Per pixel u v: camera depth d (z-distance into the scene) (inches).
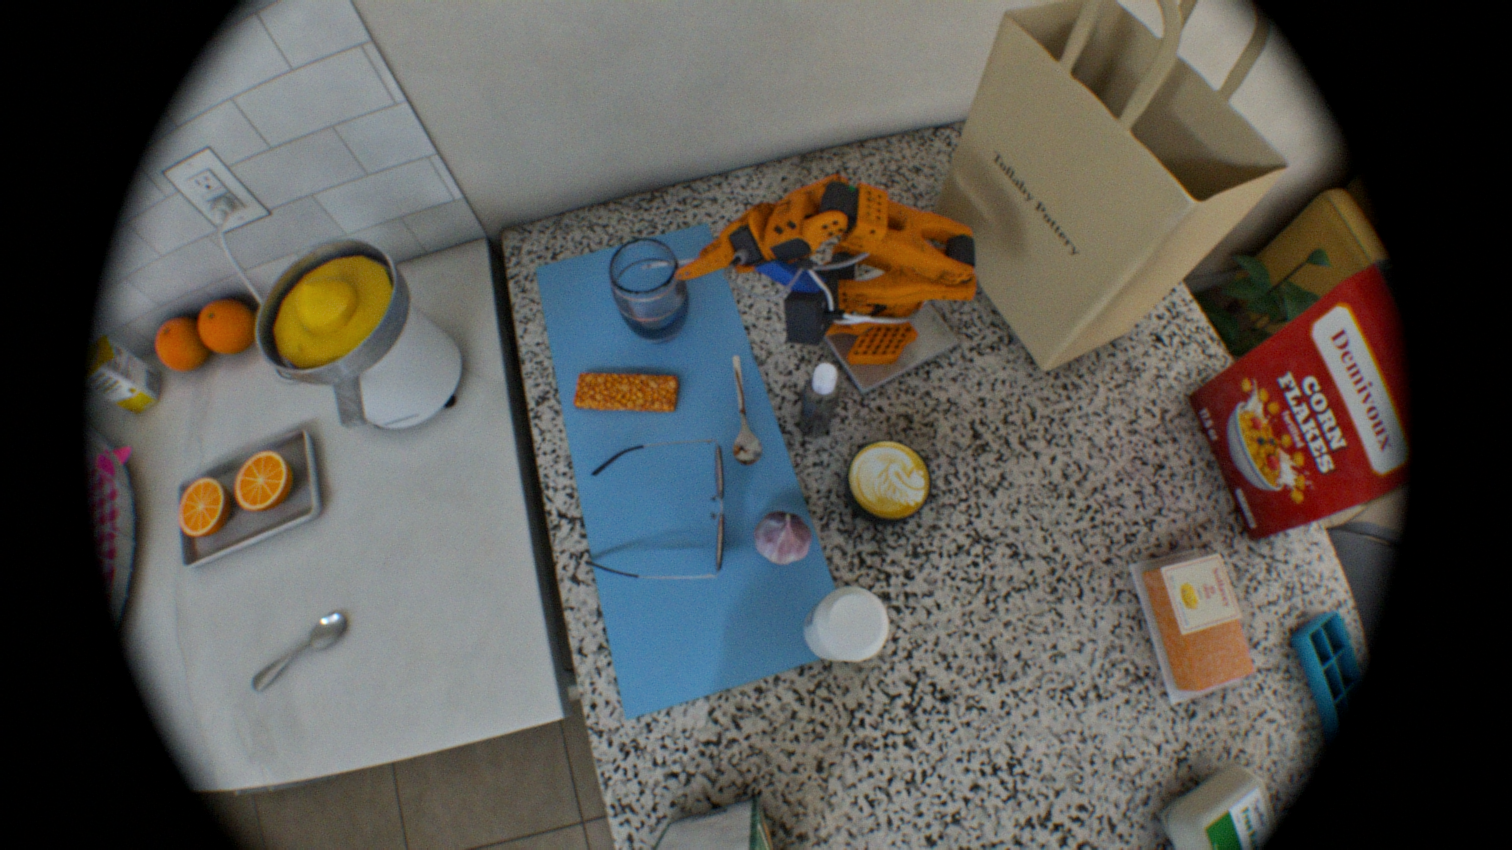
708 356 27.54
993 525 24.26
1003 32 20.14
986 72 21.95
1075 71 23.93
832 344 27.23
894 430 25.98
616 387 26.37
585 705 21.92
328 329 21.04
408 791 51.50
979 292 28.69
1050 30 21.47
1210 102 18.78
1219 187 20.03
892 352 26.37
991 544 23.96
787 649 22.53
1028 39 19.30
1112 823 19.71
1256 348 21.76
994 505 24.59
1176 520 24.09
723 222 30.66
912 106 31.51
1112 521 24.17
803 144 31.97
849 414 26.32
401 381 23.82
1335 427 18.49
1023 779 20.52
